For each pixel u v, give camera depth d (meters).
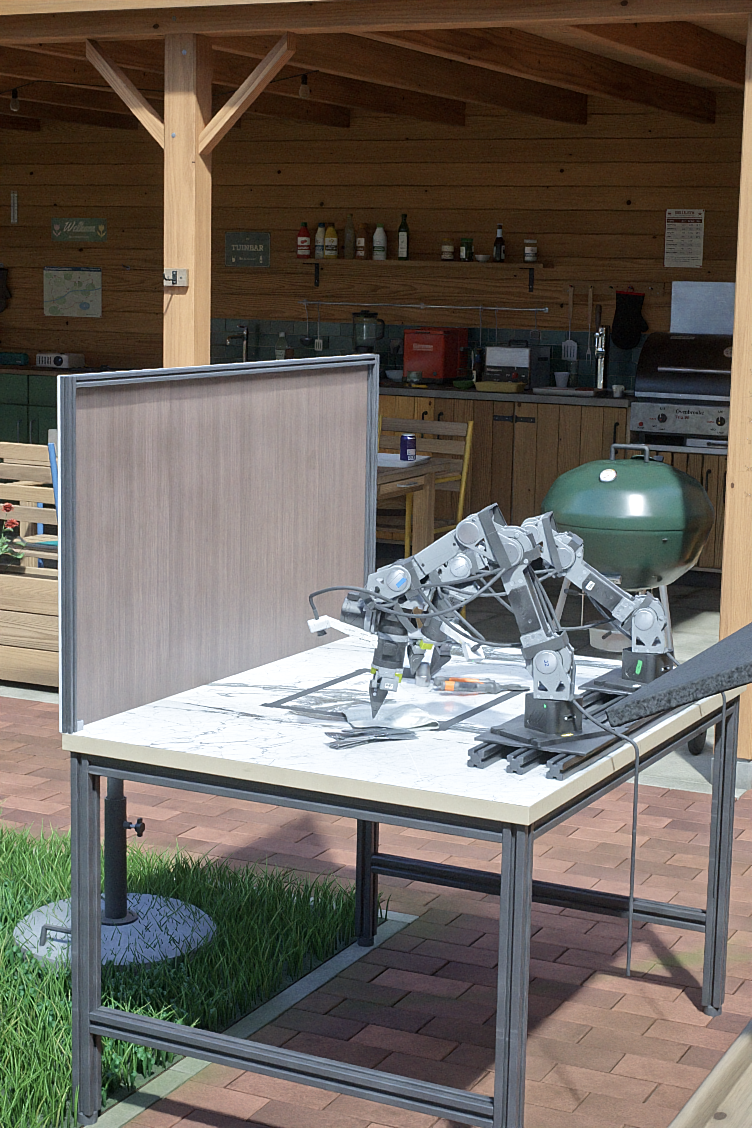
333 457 4.230
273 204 11.071
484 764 3.249
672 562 6.311
